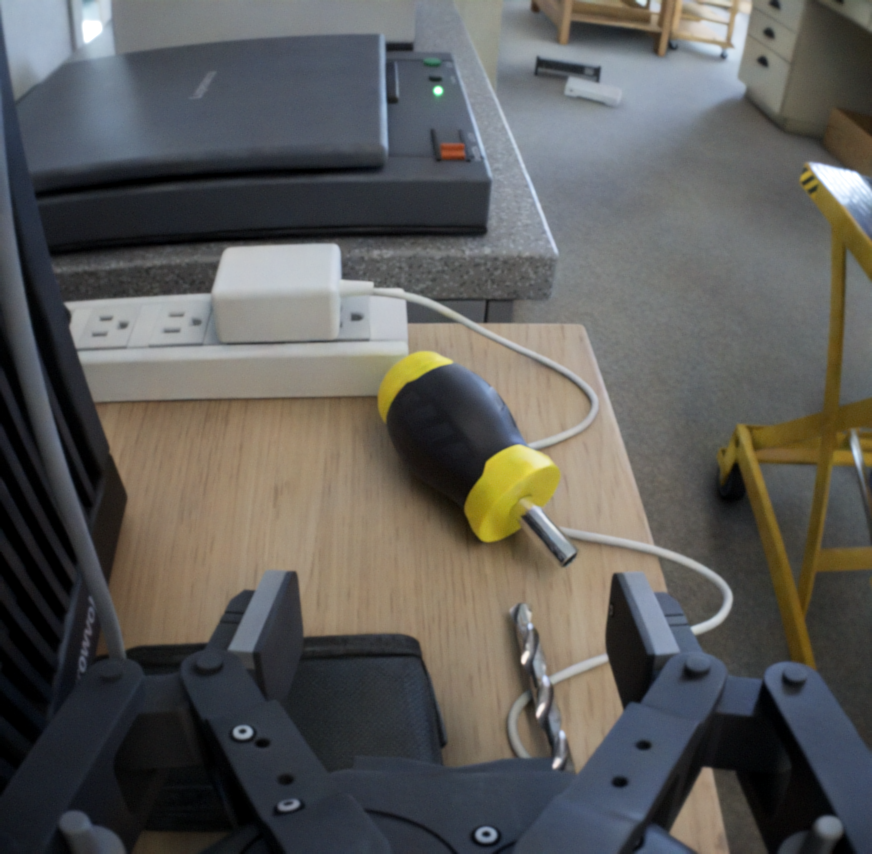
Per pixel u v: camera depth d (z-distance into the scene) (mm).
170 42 705
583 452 343
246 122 443
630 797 88
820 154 2621
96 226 432
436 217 454
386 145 426
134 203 424
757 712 116
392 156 455
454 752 239
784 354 1614
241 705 115
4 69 159
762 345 1631
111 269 440
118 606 270
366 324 353
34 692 191
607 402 368
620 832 78
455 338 396
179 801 184
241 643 135
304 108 461
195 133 432
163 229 441
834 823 81
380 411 320
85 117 464
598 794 89
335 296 324
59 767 94
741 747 118
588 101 2697
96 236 437
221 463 327
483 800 96
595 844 77
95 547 251
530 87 2763
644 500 1286
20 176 181
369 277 465
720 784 910
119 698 113
